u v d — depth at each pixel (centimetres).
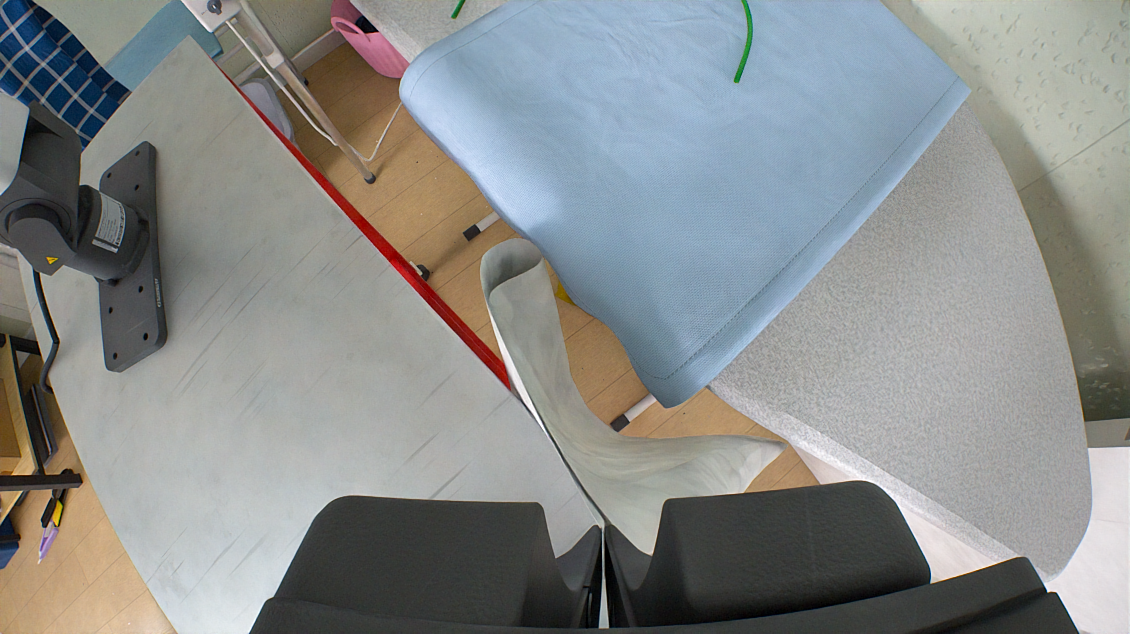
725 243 27.2
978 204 26.5
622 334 27.6
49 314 28.9
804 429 25.2
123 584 112.2
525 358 31.0
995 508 22.6
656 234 27.4
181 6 78.6
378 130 131.8
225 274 29.9
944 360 24.9
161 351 29.3
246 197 30.9
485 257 29.0
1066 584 34.6
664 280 26.6
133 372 29.2
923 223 26.6
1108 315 28.1
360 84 136.1
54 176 19.3
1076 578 32.5
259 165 31.3
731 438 28.4
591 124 29.3
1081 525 20.9
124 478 27.8
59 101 48.3
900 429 24.4
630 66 30.1
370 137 131.6
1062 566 20.6
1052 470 22.3
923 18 32.1
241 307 29.3
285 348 28.4
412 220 125.2
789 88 29.0
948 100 28.0
